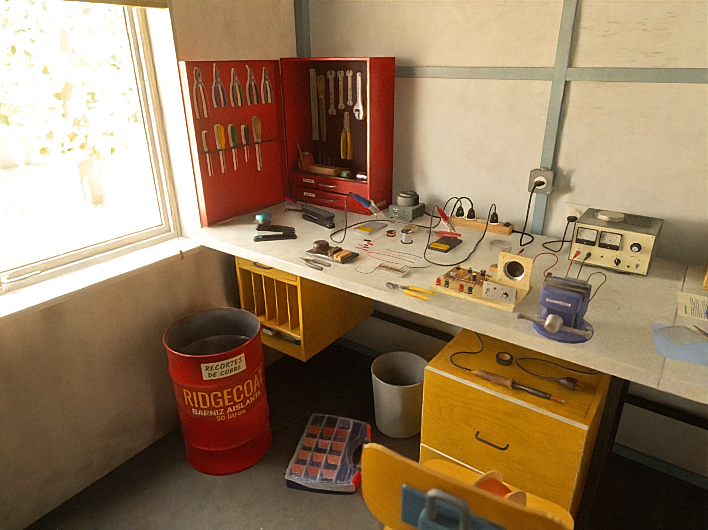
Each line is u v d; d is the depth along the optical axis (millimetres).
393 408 2091
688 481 1931
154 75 1926
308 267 1656
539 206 1910
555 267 1639
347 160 2364
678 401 1868
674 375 1085
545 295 1161
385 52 2097
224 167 2041
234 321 2096
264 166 2246
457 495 756
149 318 1990
